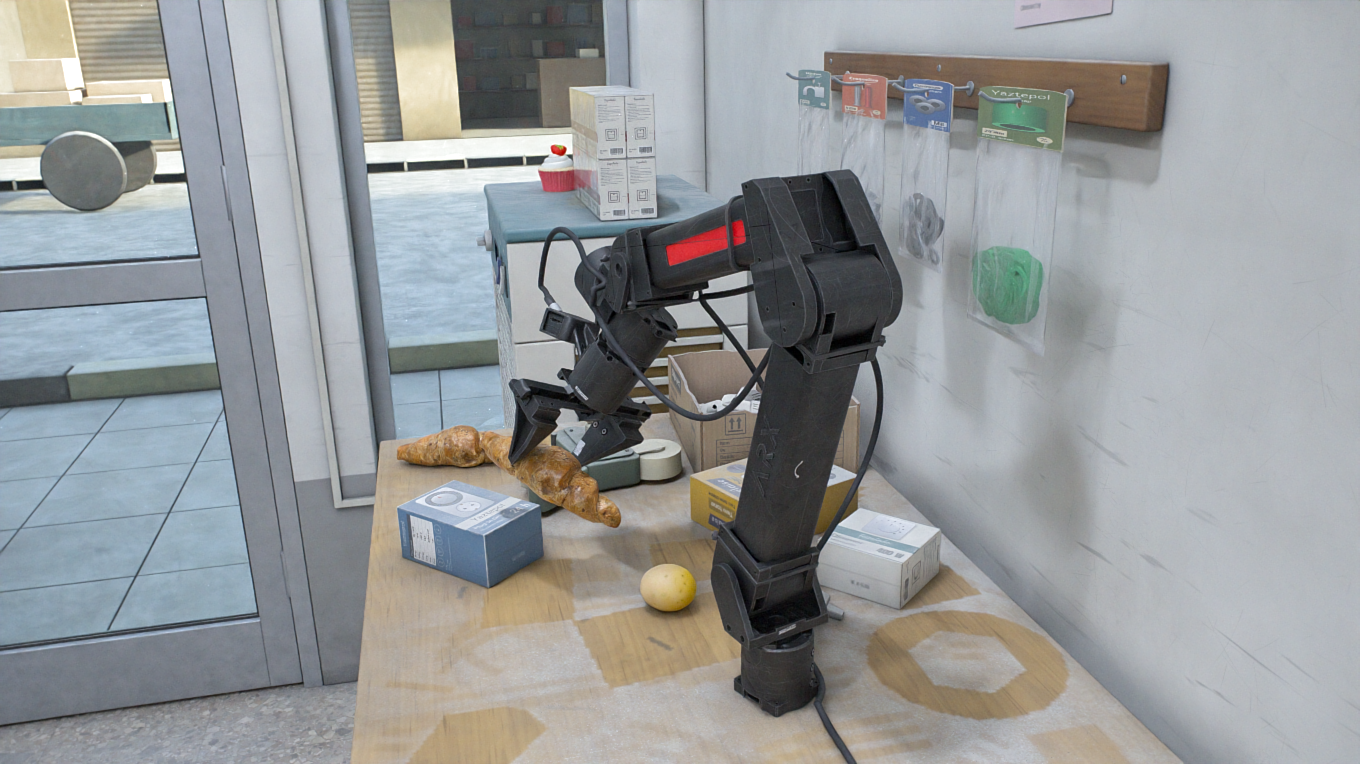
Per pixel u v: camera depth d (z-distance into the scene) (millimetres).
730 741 847
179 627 2208
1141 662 887
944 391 1196
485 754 839
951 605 1037
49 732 2157
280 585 2214
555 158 1851
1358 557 661
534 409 980
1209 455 784
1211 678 804
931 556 1074
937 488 1236
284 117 1923
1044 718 866
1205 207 764
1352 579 667
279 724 2165
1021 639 977
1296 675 720
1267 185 706
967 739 843
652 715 882
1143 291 840
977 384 1119
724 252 808
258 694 2266
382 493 1323
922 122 1047
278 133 1940
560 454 1050
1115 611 916
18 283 1932
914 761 819
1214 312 765
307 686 2283
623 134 1531
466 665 958
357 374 2104
